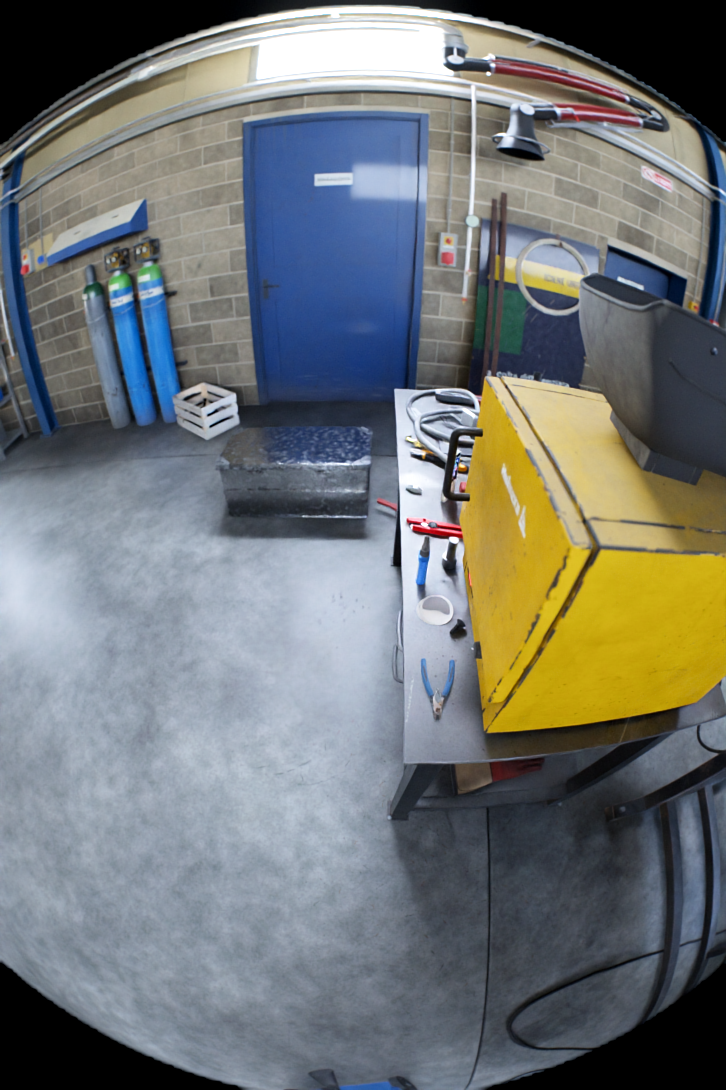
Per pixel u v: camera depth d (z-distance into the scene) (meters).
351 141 1.712
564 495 0.332
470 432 0.561
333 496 2.135
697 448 0.289
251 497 2.147
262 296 2.641
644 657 0.405
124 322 2.453
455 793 1.051
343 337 2.895
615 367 0.318
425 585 0.782
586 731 0.555
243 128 1.540
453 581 0.790
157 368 2.764
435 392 1.422
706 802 0.923
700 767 0.807
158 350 2.658
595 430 0.431
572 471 0.358
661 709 0.541
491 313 2.492
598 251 2.072
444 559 0.804
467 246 2.185
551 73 0.731
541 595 0.343
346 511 2.203
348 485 2.083
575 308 2.402
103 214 1.846
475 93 1.211
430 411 1.263
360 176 1.936
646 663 0.416
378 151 1.773
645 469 0.369
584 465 0.368
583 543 0.288
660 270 2.206
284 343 2.934
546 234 2.075
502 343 2.704
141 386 2.899
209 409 2.743
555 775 1.078
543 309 2.454
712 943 0.376
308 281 2.562
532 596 0.365
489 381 0.521
